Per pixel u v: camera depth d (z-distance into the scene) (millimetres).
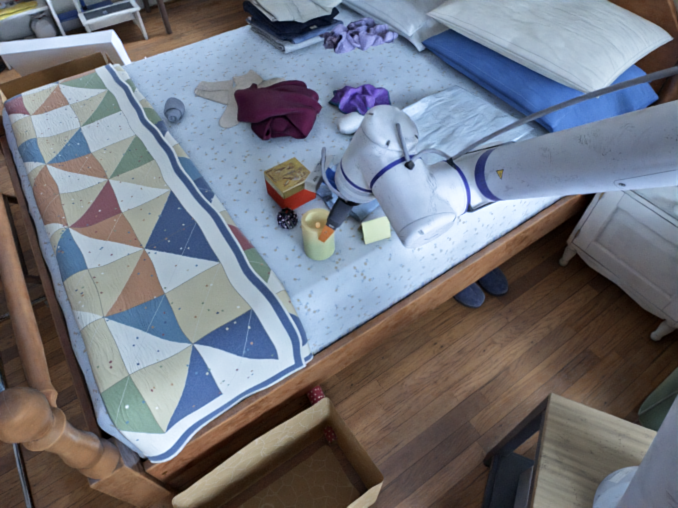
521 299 1673
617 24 1267
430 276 1279
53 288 1177
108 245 1092
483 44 1378
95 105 1481
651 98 1388
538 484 802
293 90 1381
